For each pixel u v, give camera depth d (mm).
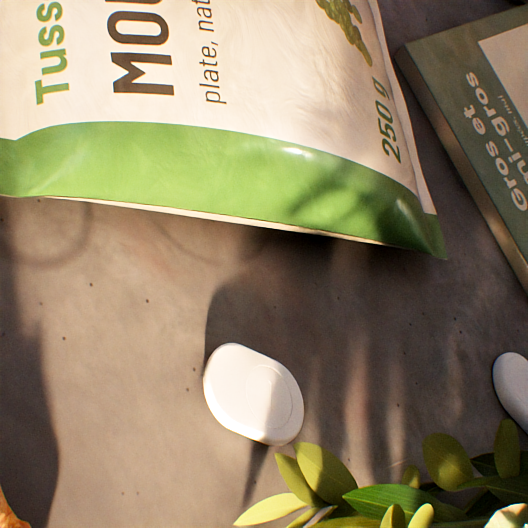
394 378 503
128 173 415
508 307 587
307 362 472
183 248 457
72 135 404
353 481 399
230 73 450
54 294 406
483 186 605
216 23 454
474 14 717
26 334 390
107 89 417
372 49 545
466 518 370
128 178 416
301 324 481
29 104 407
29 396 379
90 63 418
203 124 434
